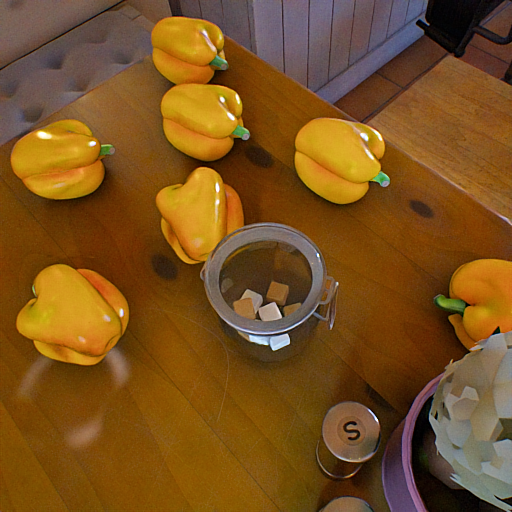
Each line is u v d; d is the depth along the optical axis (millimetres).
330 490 355
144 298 447
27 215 506
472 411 134
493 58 1671
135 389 404
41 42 1126
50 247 484
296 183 503
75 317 369
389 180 457
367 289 435
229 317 338
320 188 461
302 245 364
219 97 491
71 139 466
